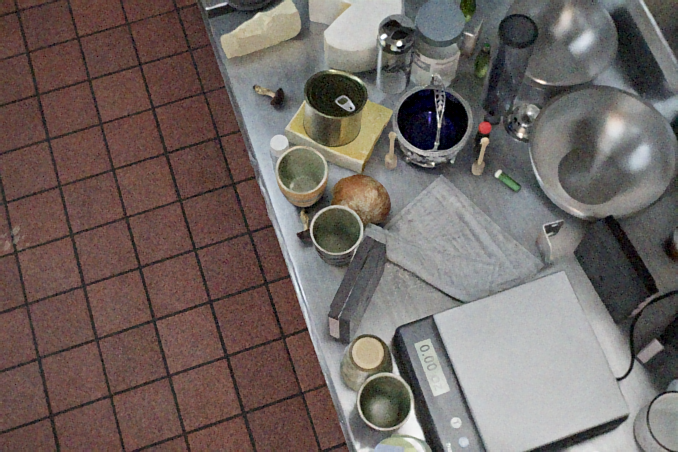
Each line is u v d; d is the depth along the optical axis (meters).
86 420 2.272
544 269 1.467
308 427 2.263
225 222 2.481
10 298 2.399
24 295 2.405
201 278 2.418
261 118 1.578
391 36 1.450
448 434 1.302
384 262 1.421
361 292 1.320
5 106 2.627
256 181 2.529
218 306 2.387
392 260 1.461
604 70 1.519
